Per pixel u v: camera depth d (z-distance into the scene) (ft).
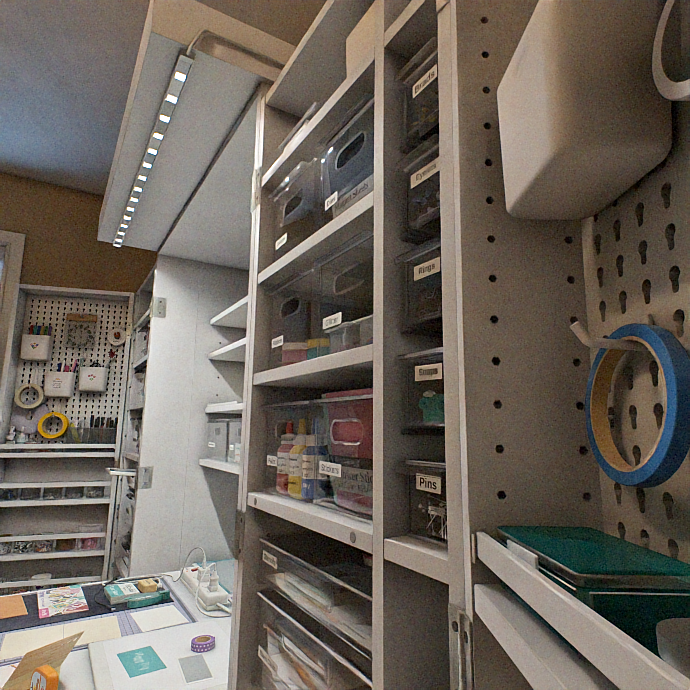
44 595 4.378
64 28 5.176
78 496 6.660
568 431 1.178
